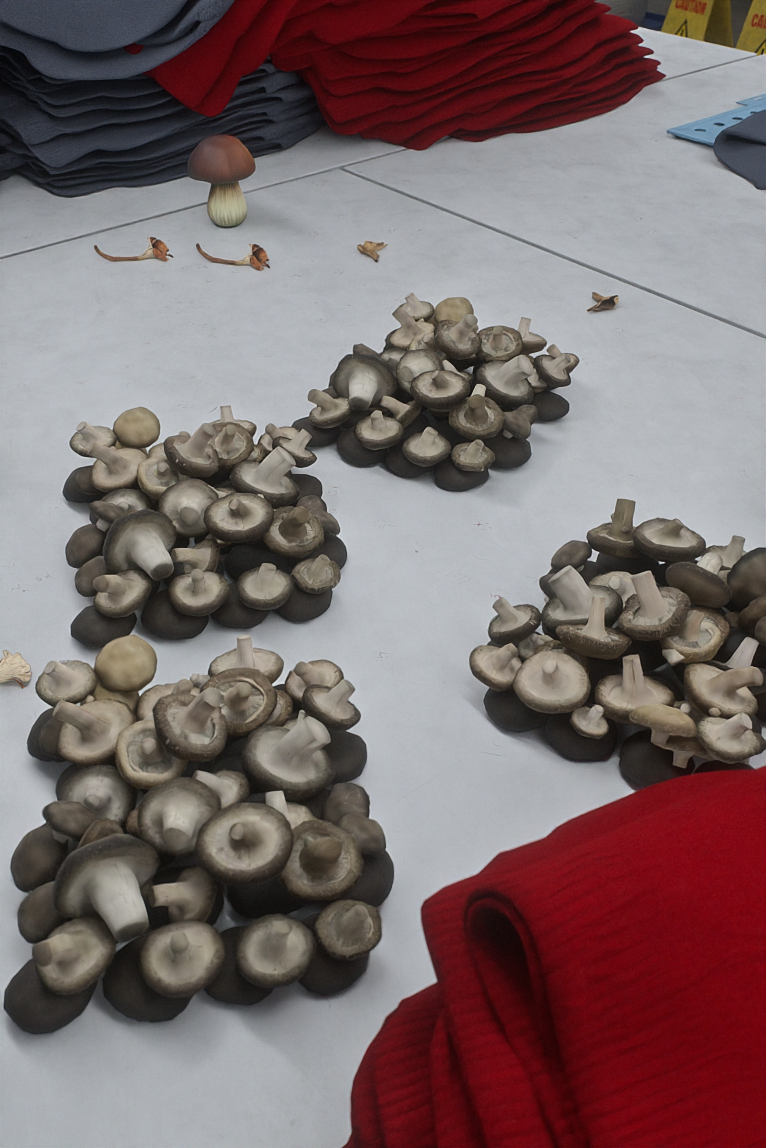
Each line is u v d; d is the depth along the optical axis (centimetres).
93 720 82.7
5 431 128.9
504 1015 53.2
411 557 110.4
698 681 87.6
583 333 148.8
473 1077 51.4
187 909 73.7
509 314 153.2
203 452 109.2
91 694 86.9
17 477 121.4
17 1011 70.4
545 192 190.3
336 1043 70.8
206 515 101.6
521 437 121.1
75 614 103.5
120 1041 70.9
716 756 81.7
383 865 78.7
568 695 87.6
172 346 145.6
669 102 231.6
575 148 208.4
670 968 50.5
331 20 191.4
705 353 144.3
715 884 52.0
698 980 50.4
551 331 149.2
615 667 95.4
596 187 192.2
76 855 70.2
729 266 166.1
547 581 100.4
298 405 133.7
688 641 90.3
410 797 86.5
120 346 145.6
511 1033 52.5
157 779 79.4
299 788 80.3
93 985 72.3
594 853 53.7
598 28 226.1
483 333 132.0
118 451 113.5
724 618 98.3
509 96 210.5
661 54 261.9
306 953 71.3
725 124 216.0
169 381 138.3
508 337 131.6
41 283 160.9
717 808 55.0
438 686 96.2
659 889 51.7
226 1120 67.0
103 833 75.3
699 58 259.2
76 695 86.1
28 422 130.5
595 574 104.0
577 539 112.8
